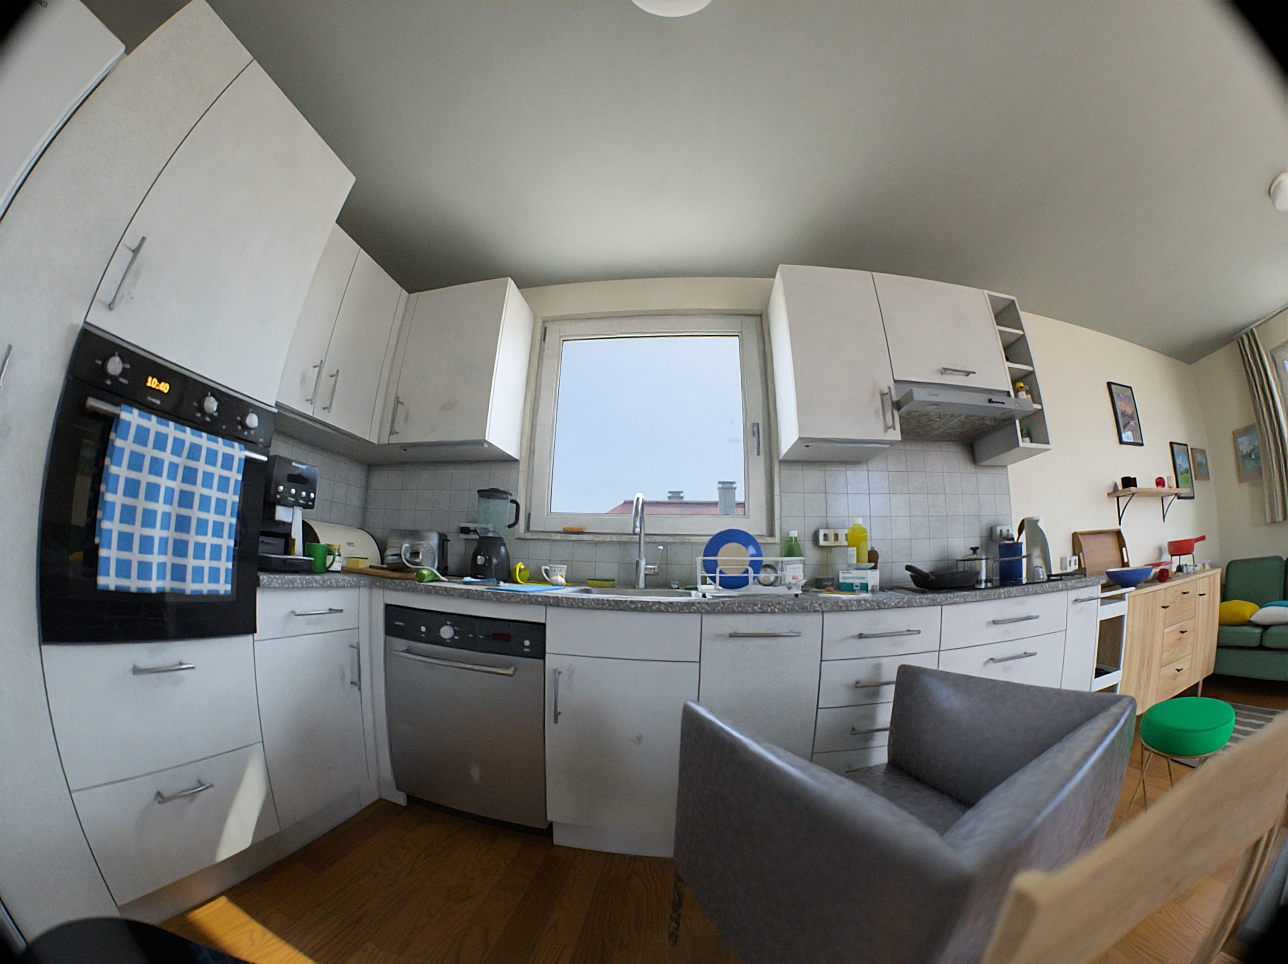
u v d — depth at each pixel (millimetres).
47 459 294
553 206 1541
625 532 1883
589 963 635
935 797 636
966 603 1085
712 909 560
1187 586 986
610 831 1164
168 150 384
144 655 486
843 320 1520
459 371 1687
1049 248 1234
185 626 601
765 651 1154
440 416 1663
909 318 1487
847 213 1442
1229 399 1074
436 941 624
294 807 802
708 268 1941
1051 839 233
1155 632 1007
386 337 1687
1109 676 1008
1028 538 1351
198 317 629
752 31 741
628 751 1150
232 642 746
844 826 360
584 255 1873
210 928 322
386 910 684
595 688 1195
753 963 407
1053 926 67
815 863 377
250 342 804
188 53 277
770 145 1173
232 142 550
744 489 1871
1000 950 77
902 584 1600
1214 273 668
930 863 246
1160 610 1019
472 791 1185
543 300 2104
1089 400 1624
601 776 1145
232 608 747
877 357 1479
